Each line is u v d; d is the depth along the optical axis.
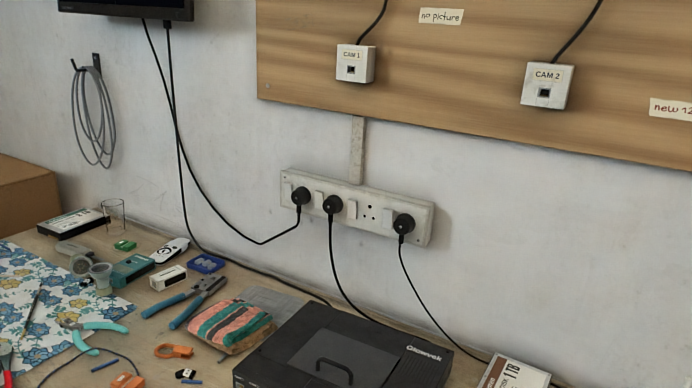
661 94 0.638
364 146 0.915
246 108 1.040
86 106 1.299
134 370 0.825
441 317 0.945
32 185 1.373
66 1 1.105
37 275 1.086
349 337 0.859
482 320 0.900
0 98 1.570
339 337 0.853
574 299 0.799
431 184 0.870
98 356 0.853
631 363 0.782
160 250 1.184
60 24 1.287
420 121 0.826
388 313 1.009
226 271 1.148
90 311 0.972
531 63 0.680
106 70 1.245
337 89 0.890
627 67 0.649
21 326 0.916
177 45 1.089
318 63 0.894
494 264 0.854
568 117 0.705
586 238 0.760
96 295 1.026
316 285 1.091
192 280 1.103
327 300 1.056
